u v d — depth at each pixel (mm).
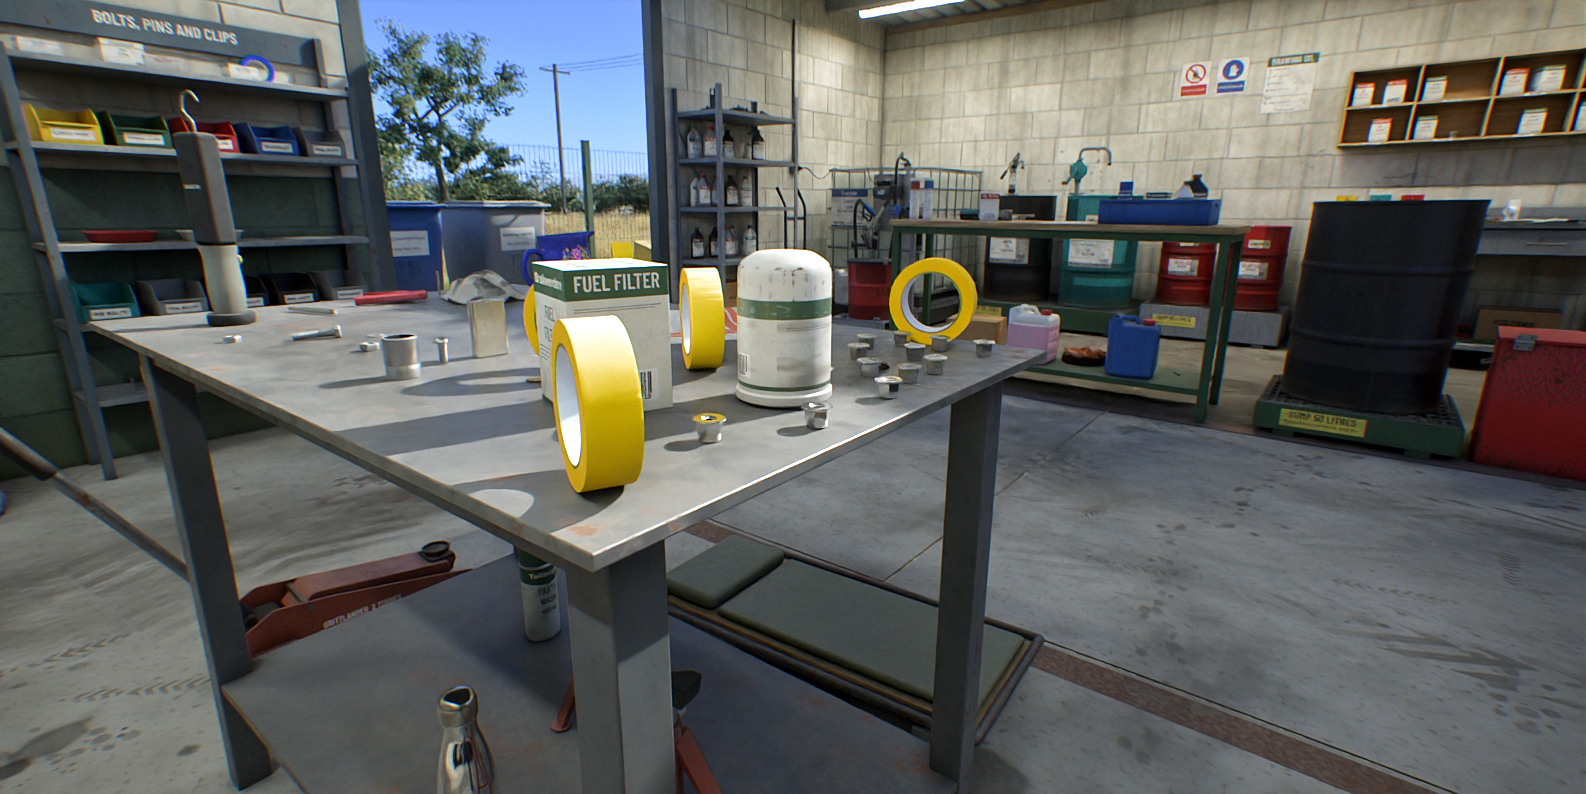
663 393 671
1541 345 2820
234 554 2193
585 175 6787
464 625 1445
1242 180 5670
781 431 609
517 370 825
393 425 622
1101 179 6291
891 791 1041
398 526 2380
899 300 973
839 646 1577
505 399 704
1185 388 3539
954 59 6883
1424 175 5041
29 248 2736
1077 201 5836
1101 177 6288
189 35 2976
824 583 1838
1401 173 5109
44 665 1685
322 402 692
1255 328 5309
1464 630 1834
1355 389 3182
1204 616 1877
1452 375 4512
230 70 2879
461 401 697
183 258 3073
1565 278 4744
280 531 2343
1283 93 5414
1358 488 2727
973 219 4318
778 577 1867
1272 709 1537
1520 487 2752
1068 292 6019
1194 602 1943
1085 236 3685
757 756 1106
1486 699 1584
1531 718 1531
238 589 1996
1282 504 2577
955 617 1005
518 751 1115
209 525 1220
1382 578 2077
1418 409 3142
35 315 2773
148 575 2075
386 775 1070
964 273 945
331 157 3196
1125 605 1927
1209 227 3335
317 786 1051
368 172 3572
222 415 3260
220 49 3056
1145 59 5917
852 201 6431
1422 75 4813
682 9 5205
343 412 659
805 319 652
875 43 7162
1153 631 1810
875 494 2657
